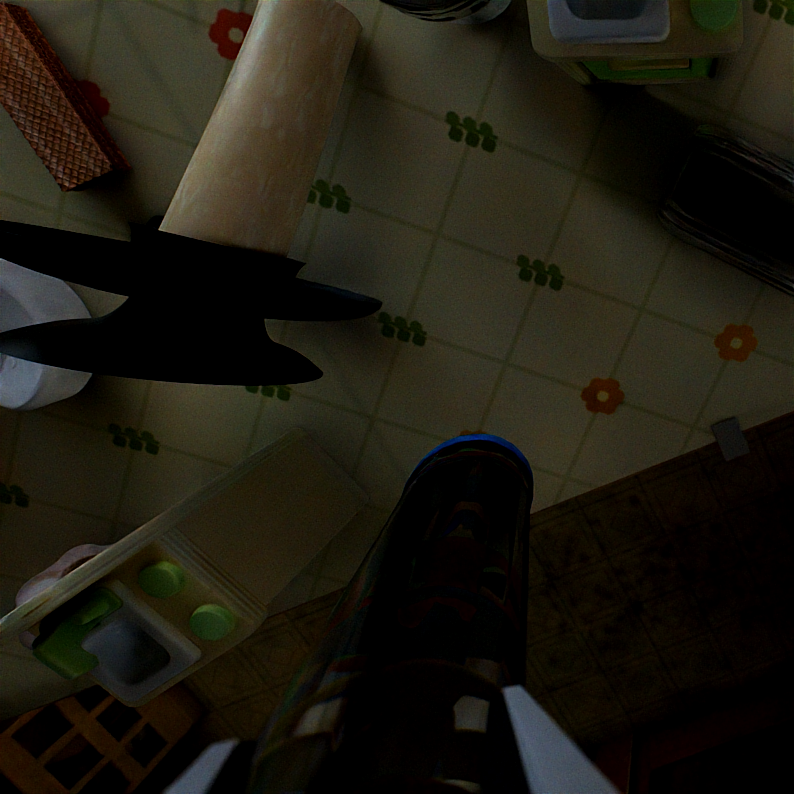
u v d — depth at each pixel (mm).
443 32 267
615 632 1207
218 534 244
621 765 1212
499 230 292
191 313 206
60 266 164
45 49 255
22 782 912
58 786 947
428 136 278
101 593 222
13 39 248
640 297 306
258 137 217
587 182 289
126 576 225
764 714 1212
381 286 295
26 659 339
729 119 285
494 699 76
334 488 308
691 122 284
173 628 232
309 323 298
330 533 290
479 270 296
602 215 293
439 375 310
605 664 1227
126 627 241
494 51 270
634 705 1261
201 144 213
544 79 275
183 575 227
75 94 260
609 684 1241
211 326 210
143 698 240
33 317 264
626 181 290
